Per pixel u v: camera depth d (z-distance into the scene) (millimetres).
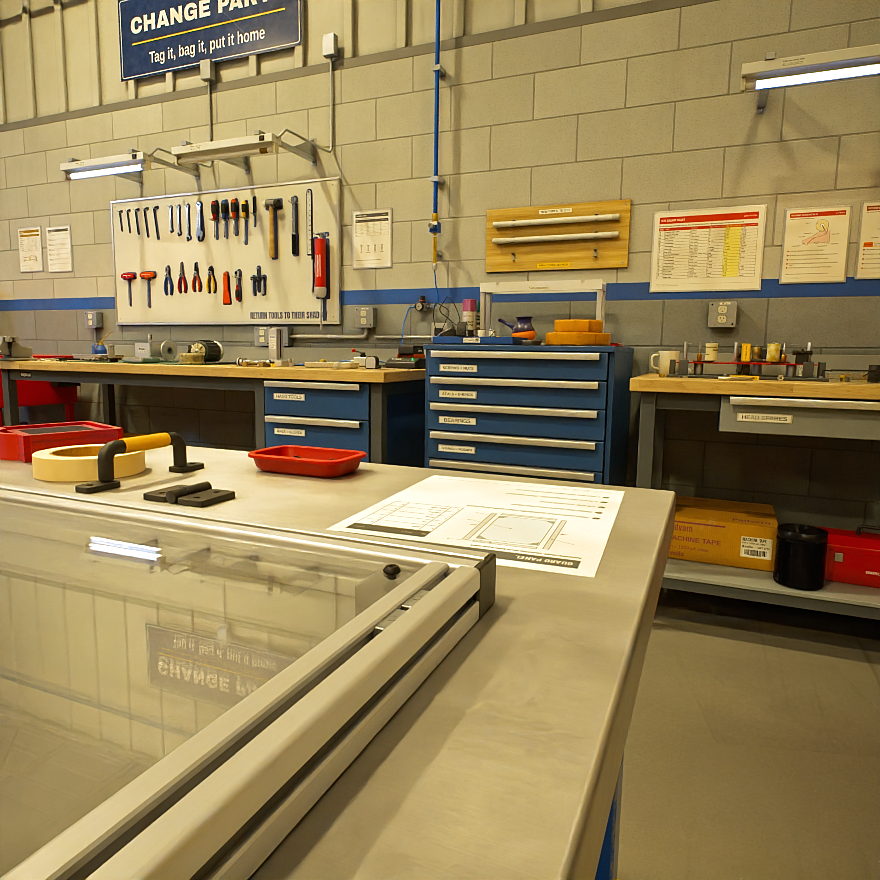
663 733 1672
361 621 273
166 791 169
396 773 221
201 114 3642
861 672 2010
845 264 2505
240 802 169
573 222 2868
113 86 3914
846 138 2462
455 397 2550
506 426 2481
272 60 3455
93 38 3901
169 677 283
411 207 3200
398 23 3125
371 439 2604
